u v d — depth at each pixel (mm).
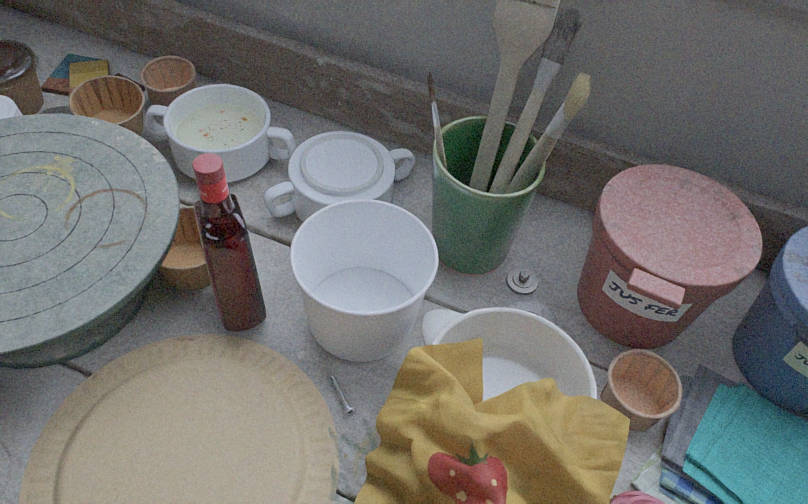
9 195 535
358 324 508
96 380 536
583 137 646
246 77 759
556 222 683
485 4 611
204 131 684
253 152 661
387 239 587
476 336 554
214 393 526
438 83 697
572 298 624
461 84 686
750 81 563
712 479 504
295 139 731
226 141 678
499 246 592
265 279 612
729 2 525
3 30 813
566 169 667
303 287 500
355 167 643
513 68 557
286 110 760
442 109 676
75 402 522
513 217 558
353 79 696
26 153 565
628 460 529
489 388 545
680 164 648
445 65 677
